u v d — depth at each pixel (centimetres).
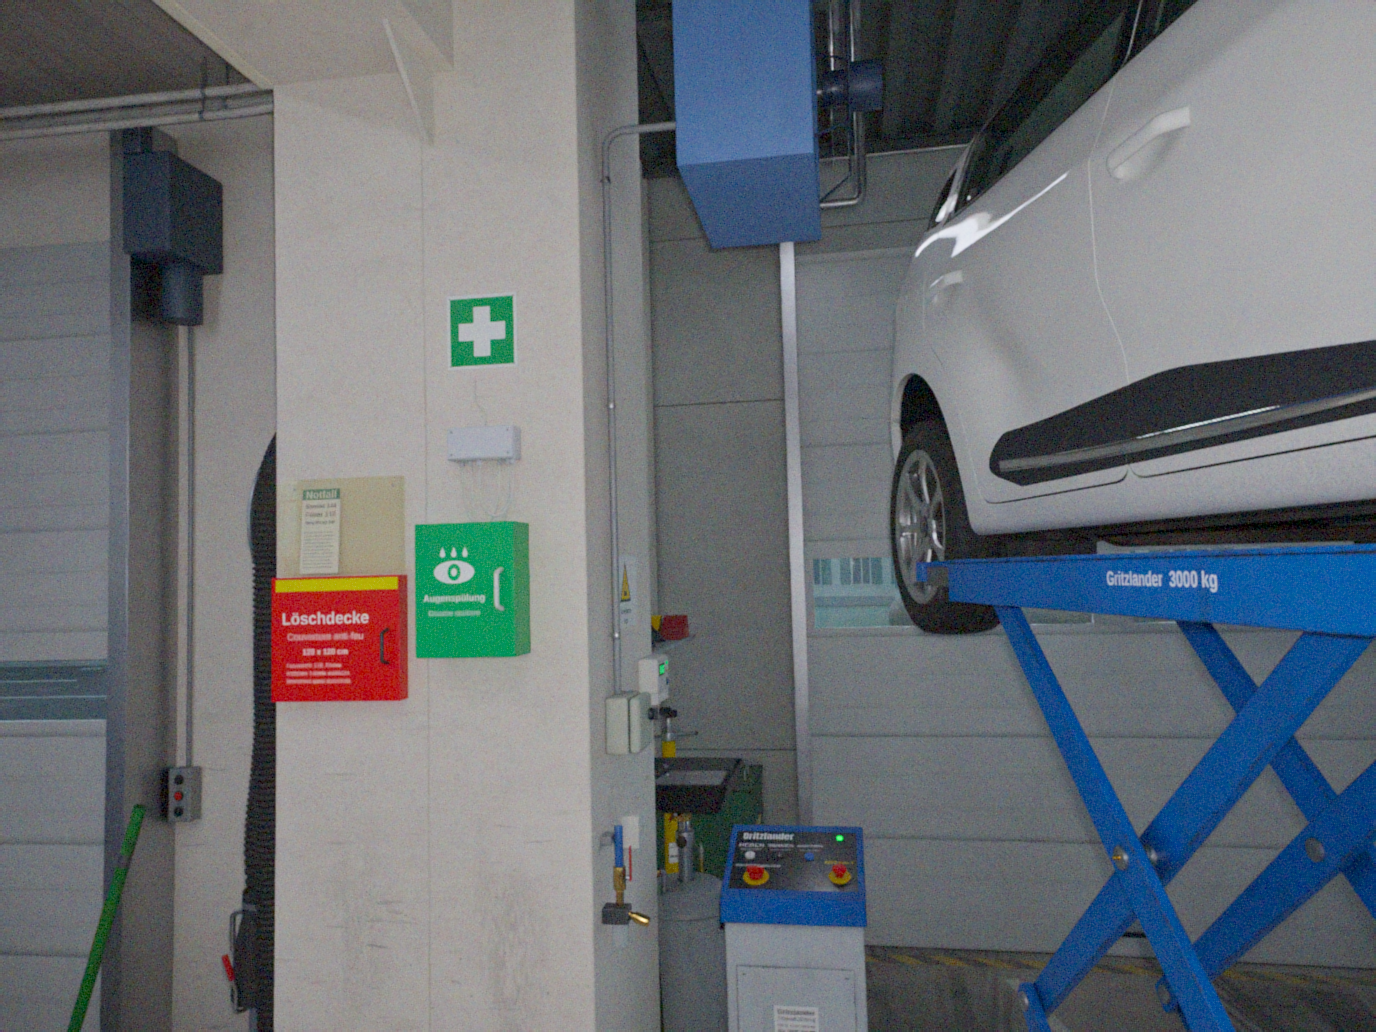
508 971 227.8
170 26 280.3
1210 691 457.6
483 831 230.7
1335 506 133.0
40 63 299.1
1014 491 217.7
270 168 332.1
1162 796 456.2
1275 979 427.8
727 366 516.2
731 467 512.8
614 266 270.5
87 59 297.1
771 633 504.6
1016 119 258.0
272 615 237.7
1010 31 403.0
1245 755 135.3
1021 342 209.9
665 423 520.0
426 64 239.5
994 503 230.0
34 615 325.8
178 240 310.5
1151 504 166.7
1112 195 167.4
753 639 505.9
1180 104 147.8
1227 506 148.3
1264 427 135.5
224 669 324.6
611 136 257.3
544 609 231.3
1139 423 167.9
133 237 308.5
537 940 227.1
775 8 226.0
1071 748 175.7
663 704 511.8
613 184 273.1
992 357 228.0
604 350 255.6
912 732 478.4
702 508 514.2
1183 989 143.5
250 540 260.7
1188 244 147.3
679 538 515.3
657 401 521.4
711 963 327.8
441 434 238.0
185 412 332.2
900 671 480.9
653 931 289.2
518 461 234.4
